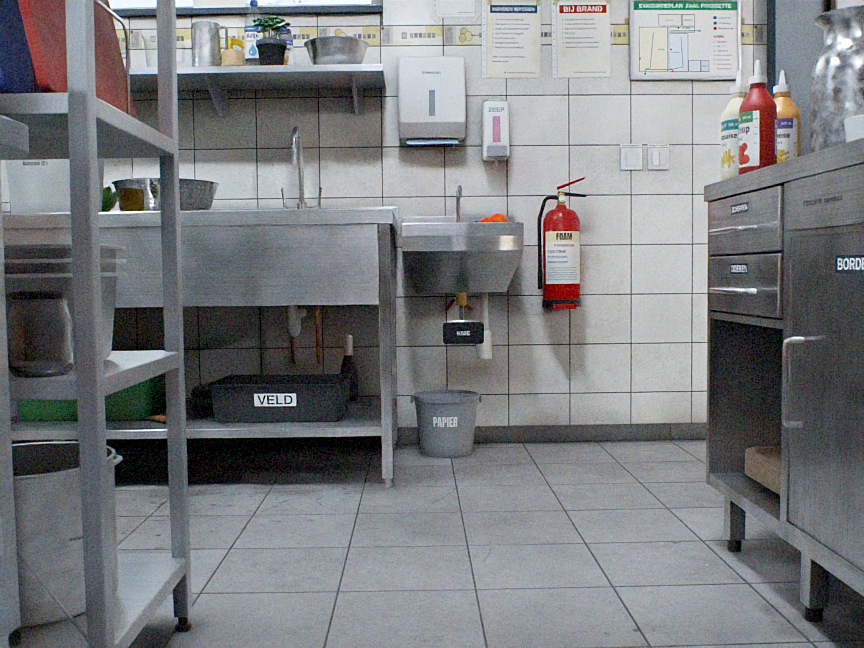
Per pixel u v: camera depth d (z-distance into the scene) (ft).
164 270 5.217
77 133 3.808
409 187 11.072
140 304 8.776
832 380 4.765
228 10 10.851
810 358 5.035
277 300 8.792
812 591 5.331
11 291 4.333
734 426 6.812
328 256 8.774
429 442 10.444
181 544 5.313
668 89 11.044
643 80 11.033
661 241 11.152
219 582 6.232
